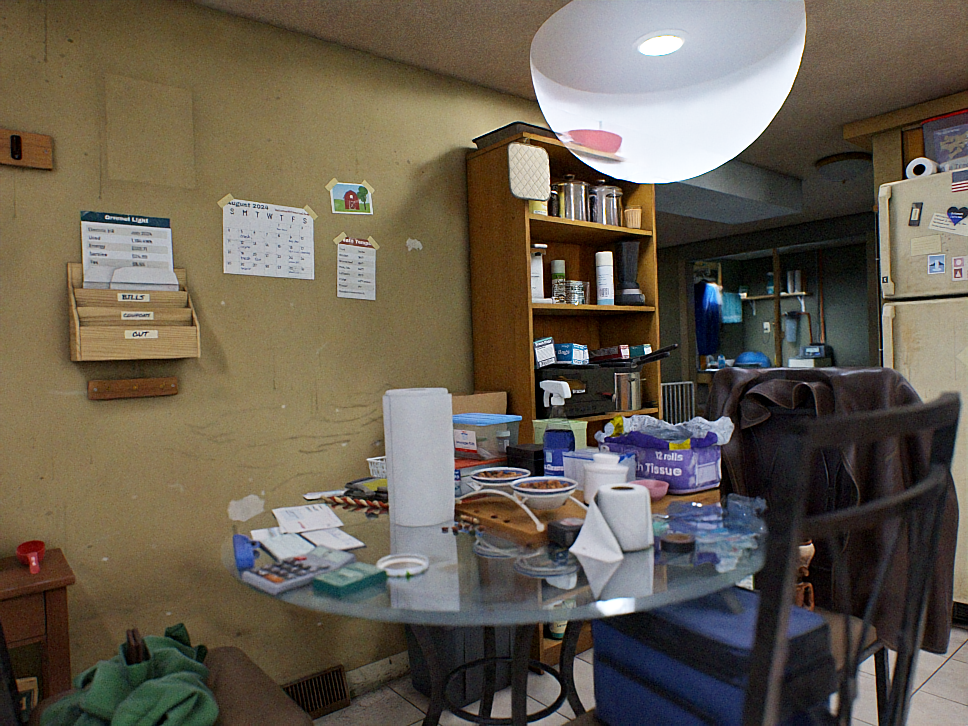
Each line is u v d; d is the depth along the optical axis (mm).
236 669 1315
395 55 2208
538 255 2262
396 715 1990
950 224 2361
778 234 5707
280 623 1973
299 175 2031
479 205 2379
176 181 1806
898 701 817
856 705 1947
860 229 5182
